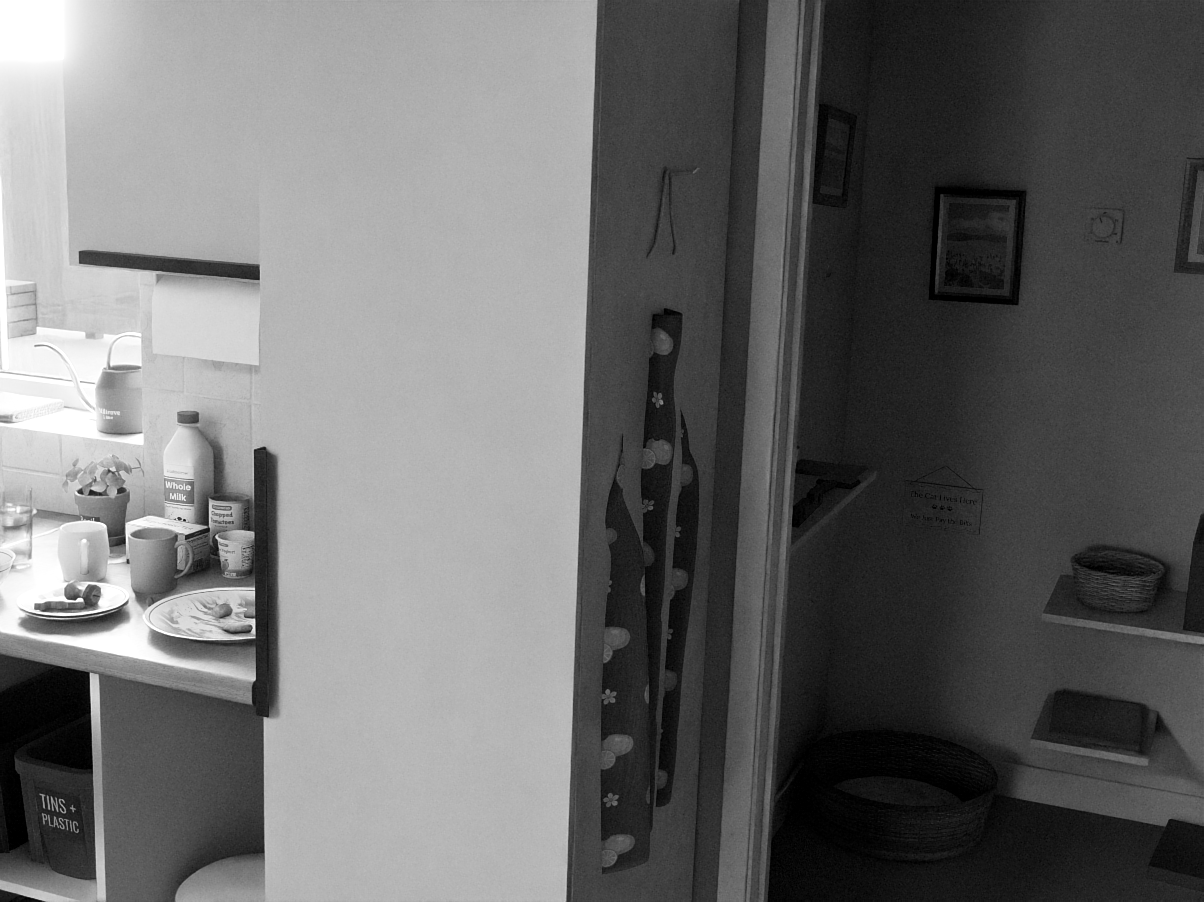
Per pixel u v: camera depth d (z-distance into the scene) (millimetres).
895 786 4150
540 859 2274
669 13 2244
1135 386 3966
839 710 4416
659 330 2312
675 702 2581
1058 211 3958
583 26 2022
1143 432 3979
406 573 2270
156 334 2889
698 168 2274
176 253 2658
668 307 2380
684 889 2802
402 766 2333
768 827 2845
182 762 2784
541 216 2092
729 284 2635
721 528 2720
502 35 2065
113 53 2632
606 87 2064
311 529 2316
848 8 3791
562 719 2219
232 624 2571
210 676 2405
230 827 2947
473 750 2283
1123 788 4148
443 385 2192
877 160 4101
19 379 3486
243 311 2812
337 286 2226
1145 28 3807
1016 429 4095
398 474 2245
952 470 4176
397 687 2311
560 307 2105
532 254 2106
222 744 2892
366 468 2263
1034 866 3885
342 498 2287
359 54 2147
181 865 2817
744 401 2663
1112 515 4045
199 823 2853
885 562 4289
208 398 3056
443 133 2122
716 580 2741
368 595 2301
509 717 2250
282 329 2272
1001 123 3970
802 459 3761
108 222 2698
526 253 2109
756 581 2699
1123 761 3807
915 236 4100
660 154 2275
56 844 2723
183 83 2593
